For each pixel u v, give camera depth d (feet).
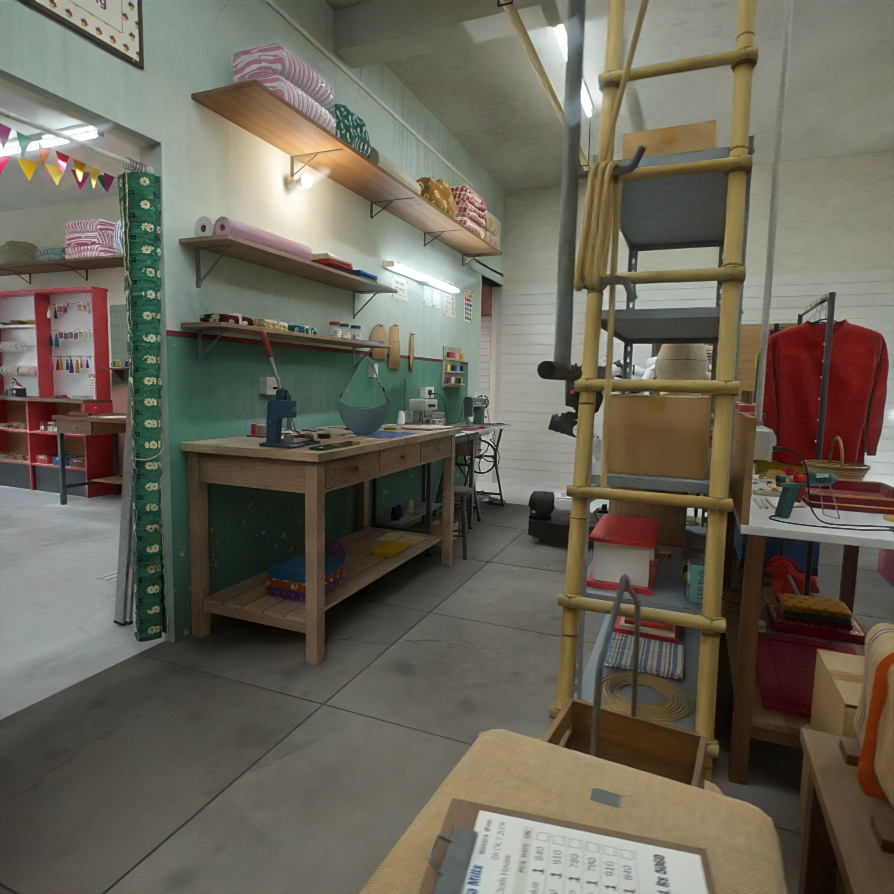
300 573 8.374
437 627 8.971
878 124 15.009
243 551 9.448
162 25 7.496
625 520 6.874
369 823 4.981
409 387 14.653
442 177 15.756
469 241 15.715
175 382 8.010
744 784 5.550
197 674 7.406
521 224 20.762
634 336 8.596
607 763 2.262
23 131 12.950
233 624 8.923
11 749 5.857
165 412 7.959
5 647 8.023
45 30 6.188
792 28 11.082
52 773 5.519
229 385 8.948
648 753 3.651
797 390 8.658
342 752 5.920
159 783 5.415
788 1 5.140
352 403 12.230
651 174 5.147
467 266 17.834
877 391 8.252
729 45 11.677
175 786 5.380
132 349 7.631
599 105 14.304
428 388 15.339
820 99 13.777
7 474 19.260
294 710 6.650
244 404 9.273
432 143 15.060
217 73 8.375
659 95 13.748
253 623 8.975
